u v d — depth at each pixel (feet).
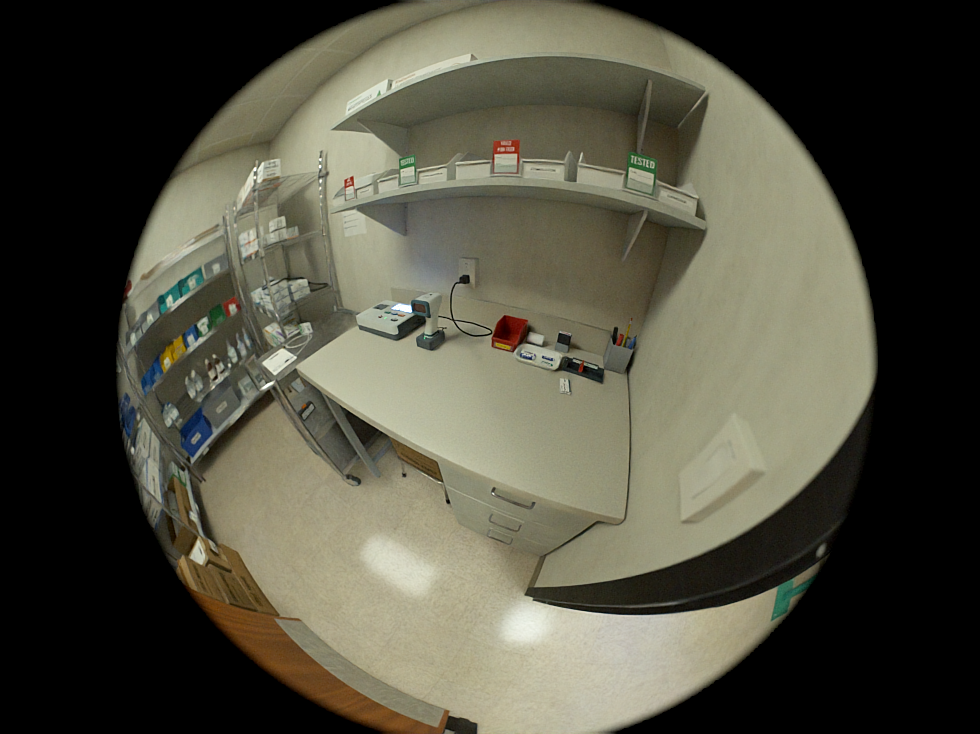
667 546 0.635
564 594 1.290
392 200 1.917
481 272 2.741
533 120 1.426
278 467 3.612
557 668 1.288
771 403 0.369
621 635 1.613
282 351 2.729
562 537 1.995
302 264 4.184
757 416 0.429
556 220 2.055
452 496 2.386
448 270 2.896
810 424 0.174
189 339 1.920
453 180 1.329
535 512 1.798
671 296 1.509
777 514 0.177
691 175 0.934
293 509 2.985
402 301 3.434
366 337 2.723
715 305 0.832
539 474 1.441
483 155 1.850
